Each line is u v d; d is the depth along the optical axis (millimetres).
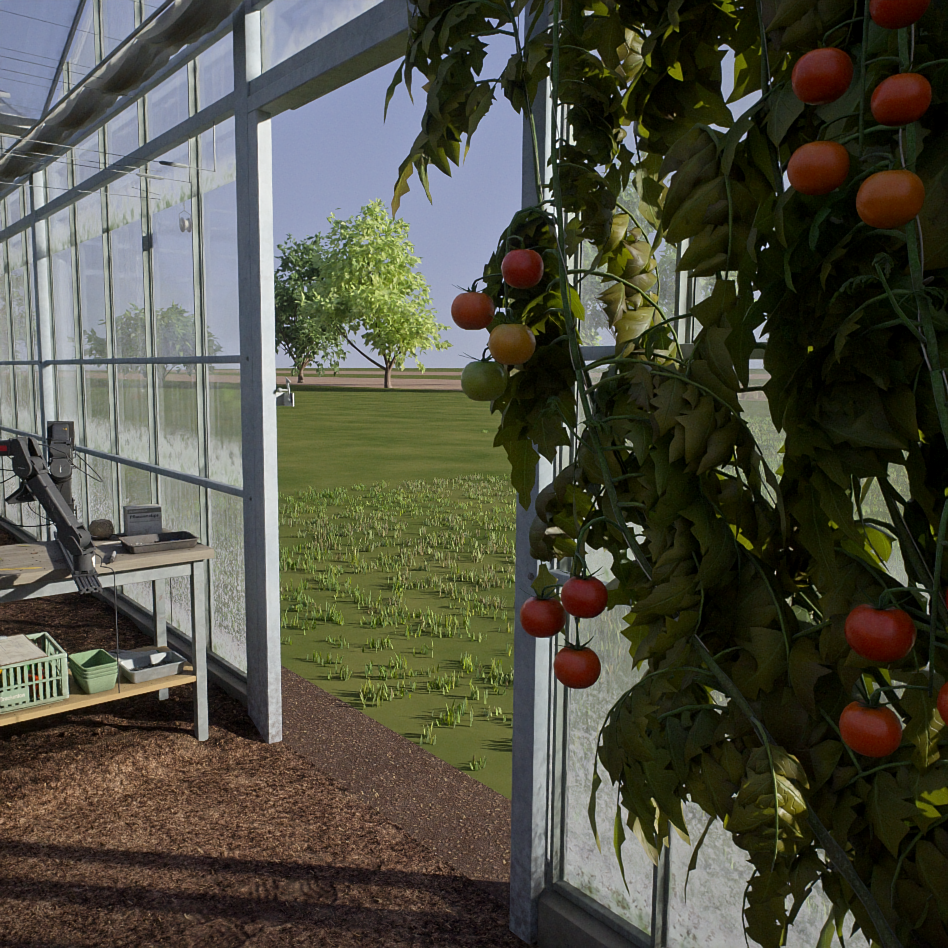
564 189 1385
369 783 2936
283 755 3126
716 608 1240
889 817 1071
